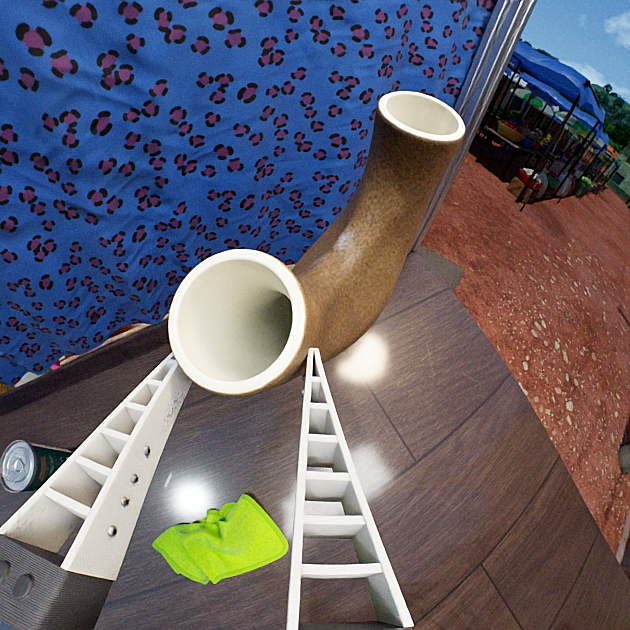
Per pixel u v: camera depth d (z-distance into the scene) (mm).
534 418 419
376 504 318
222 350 116
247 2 129
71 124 132
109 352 368
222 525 243
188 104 200
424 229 553
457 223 2308
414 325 497
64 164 155
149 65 138
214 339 112
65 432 275
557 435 1259
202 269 86
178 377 88
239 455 332
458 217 2382
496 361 482
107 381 342
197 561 214
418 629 201
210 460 319
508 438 392
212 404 364
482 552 272
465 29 214
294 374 105
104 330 364
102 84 131
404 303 522
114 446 59
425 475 348
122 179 219
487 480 346
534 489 335
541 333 1737
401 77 276
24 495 199
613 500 983
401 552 276
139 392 73
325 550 271
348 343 191
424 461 360
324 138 319
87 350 355
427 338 486
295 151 324
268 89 224
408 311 513
